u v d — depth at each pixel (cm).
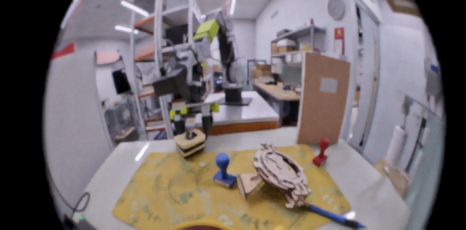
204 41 34.7
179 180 24.4
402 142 20.4
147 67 391.8
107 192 15.9
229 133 46.2
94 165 21.6
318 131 34.2
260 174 20.3
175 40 113.2
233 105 58.2
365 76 141.3
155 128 139.9
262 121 46.1
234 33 418.1
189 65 30.8
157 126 144.6
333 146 33.6
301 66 189.1
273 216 17.8
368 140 142.4
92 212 8.8
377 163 43.4
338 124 32.7
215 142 38.6
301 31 143.6
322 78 28.8
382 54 89.7
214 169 28.1
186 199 20.4
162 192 20.9
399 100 13.8
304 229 14.9
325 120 32.8
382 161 43.0
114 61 223.8
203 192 22.3
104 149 29.1
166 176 25.0
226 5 264.8
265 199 20.9
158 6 88.2
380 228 8.5
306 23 149.9
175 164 28.9
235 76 55.8
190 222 8.1
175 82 21.5
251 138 40.3
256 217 17.9
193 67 34.7
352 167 24.4
